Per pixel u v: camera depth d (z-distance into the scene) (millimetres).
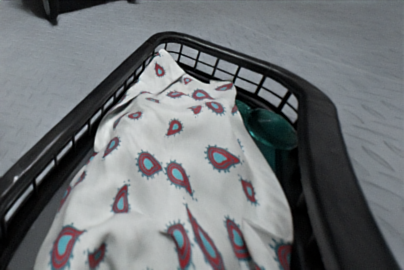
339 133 397
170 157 398
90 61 712
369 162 509
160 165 386
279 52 752
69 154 440
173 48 768
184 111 445
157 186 362
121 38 818
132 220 334
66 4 1055
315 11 979
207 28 873
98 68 684
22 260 359
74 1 1082
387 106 616
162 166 387
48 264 312
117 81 472
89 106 416
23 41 805
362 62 731
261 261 347
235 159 410
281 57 732
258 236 365
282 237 384
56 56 733
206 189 391
